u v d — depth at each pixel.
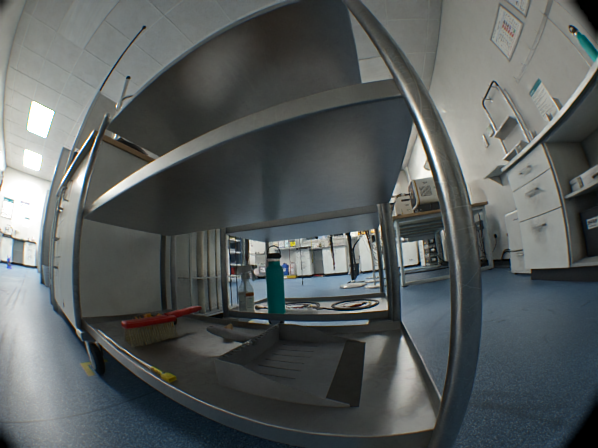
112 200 0.350
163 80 0.418
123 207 0.401
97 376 0.307
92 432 0.112
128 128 0.561
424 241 3.753
